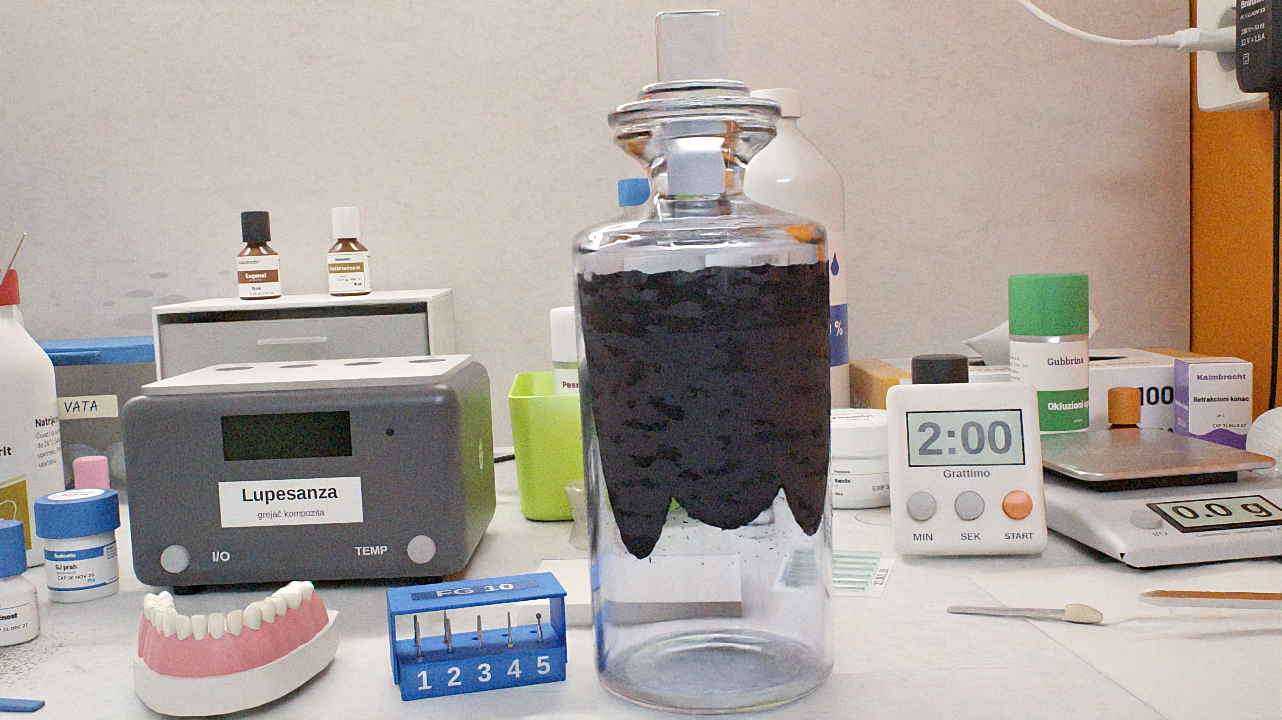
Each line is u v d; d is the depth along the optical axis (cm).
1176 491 58.6
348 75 89.2
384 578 58.0
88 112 88.7
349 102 89.4
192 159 89.3
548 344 91.6
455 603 42.3
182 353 81.1
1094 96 91.7
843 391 82.8
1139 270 93.0
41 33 88.1
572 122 90.2
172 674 40.4
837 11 90.3
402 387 54.8
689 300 37.5
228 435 54.7
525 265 91.0
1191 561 52.9
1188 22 91.5
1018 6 90.8
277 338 89.1
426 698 42.2
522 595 43.0
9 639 49.8
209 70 88.8
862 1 90.3
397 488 54.7
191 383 56.1
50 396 63.8
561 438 67.3
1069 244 92.6
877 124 91.2
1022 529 56.0
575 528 66.5
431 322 77.3
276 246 90.1
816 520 39.8
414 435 54.5
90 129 88.8
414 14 89.1
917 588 52.7
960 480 56.9
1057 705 39.3
